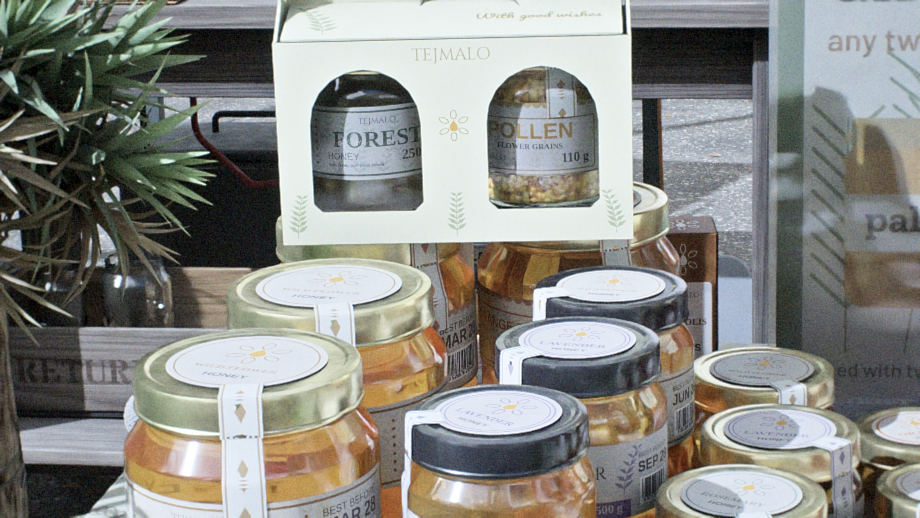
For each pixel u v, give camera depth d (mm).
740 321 2785
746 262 4149
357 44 956
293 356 831
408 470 806
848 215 1070
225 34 2572
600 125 961
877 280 1076
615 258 1010
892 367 1087
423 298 904
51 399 2836
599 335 893
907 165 1059
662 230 1031
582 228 974
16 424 1267
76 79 1043
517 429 792
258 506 792
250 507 792
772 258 2510
